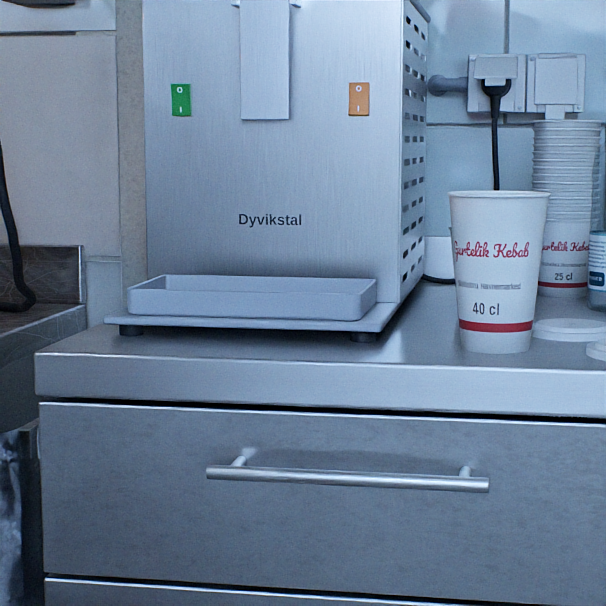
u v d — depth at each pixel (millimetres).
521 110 1485
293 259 1218
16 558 1206
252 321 1090
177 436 1034
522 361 1001
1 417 1398
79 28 1608
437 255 1550
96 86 1616
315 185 1203
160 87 1215
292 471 978
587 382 968
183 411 1030
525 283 1029
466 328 1048
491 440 990
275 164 1207
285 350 1050
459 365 986
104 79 1613
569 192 1376
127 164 1627
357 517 1018
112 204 1636
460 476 969
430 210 1567
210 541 1043
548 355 1030
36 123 1637
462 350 1053
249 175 1213
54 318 1539
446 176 1557
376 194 1195
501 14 1517
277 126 1201
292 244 1216
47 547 1070
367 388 999
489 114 1537
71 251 1626
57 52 1618
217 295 1100
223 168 1216
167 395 1028
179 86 1203
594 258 1288
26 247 1636
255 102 1174
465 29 1527
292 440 1018
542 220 1029
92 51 1610
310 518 1025
